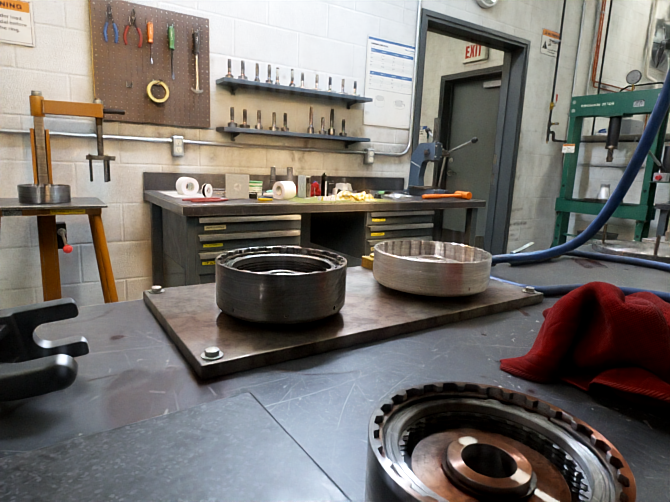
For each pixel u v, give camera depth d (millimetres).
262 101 2656
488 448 253
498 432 282
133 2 2206
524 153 4108
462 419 284
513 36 3728
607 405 371
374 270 653
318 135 2751
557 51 4031
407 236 2501
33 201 1757
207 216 1857
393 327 498
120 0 2152
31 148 1958
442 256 733
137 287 2456
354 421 333
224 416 235
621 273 871
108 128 2244
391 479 206
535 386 399
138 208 2387
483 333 522
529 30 3845
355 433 318
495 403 287
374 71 3043
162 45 2287
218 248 1907
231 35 2491
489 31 3565
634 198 3961
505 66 4011
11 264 2124
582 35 4270
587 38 4322
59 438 299
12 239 2109
